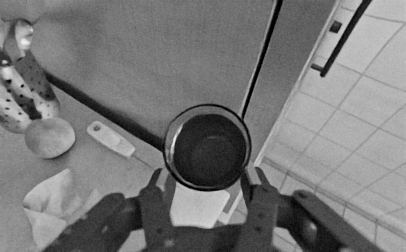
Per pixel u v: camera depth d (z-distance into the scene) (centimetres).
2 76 37.7
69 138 43.4
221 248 8.8
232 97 28.8
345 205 141.1
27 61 40.3
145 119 45.8
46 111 47.6
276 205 11.2
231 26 22.6
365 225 134.2
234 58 24.9
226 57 25.3
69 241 9.1
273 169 152.4
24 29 36.6
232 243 9.0
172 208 41.3
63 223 33.7
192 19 24.5
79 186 42.2
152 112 42.4
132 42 32.3
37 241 33.7
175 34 27.1
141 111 44.5
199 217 40.8
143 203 11.5
